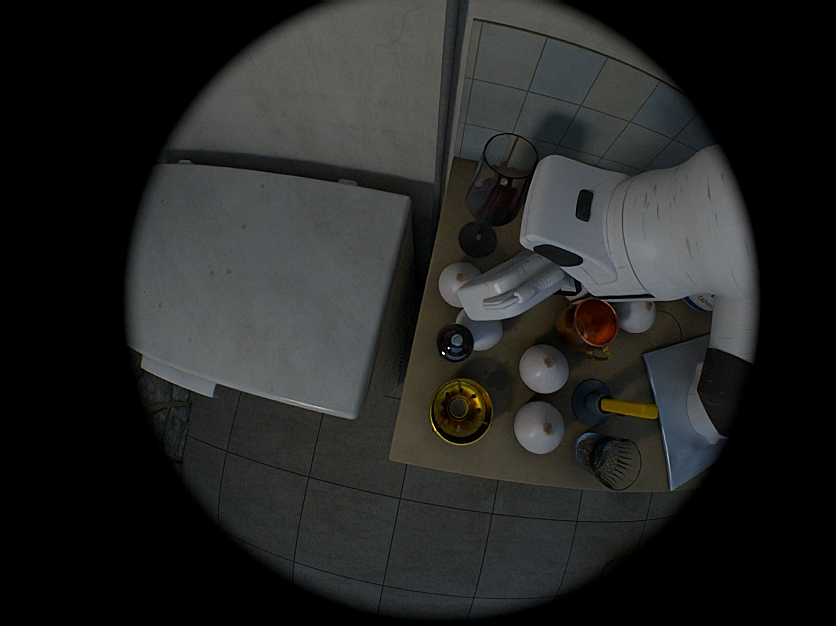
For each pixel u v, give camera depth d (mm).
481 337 471
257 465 1220
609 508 1265
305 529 1163
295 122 623
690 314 584
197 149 755
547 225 170
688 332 572
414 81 484
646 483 486
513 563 1179
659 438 510
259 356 551
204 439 1225
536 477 482
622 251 162
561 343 548
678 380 533
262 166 814
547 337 549
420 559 1164
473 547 1192
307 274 602
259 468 1217
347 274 607
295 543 1139
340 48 434
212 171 655
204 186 643
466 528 1214
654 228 143
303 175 833
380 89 511
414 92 507
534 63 402
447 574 1151
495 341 483
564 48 366
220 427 1248
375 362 628
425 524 1209
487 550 1191
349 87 514
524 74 424
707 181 111
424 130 595
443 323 543
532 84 438
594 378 534
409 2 345
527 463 488
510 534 1216
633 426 514
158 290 568
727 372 146
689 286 144
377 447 1285
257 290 585
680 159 492
